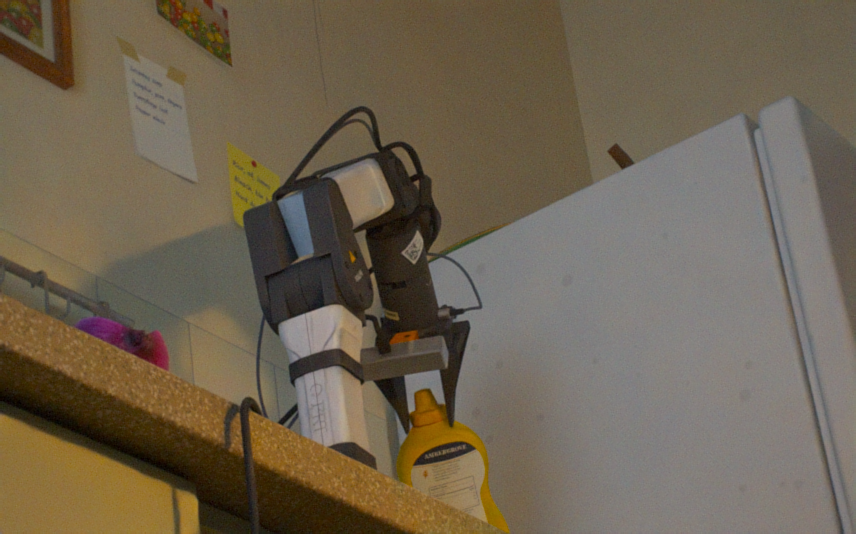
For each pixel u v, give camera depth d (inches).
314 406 87.33
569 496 111.27
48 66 106.42
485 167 139.23
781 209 109.81
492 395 115.95
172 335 106.92
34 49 106.93
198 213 112.89
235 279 113.27
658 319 111.70
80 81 109.20
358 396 88.55
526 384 114.96
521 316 116.54
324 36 129.59
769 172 111.41
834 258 107.65
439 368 97.27
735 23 148.30
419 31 139.11
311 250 91.63
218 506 65.96
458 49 142.38
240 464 63.96
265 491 65.52
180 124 114.51
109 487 61.11
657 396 110.27
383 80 133.15
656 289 112.34
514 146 143.46
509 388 115.48
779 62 145.32
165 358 64.30
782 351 107.13
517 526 112.44
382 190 97.08
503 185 140.23
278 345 114.08
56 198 104.27
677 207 113.24
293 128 123.11
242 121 119.31
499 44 147.32
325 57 128.77
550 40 153.83
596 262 114.96
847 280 107.86
